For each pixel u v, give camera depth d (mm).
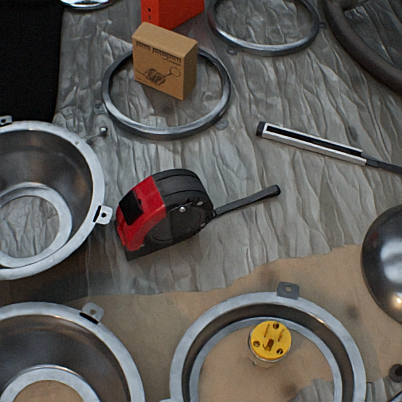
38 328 476
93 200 520
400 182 623
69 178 582
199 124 637
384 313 537
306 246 573
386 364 508
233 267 558
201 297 540
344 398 483
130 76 690
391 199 610
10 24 729
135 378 433
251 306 517
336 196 608
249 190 607
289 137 636
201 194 522
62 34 731
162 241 548
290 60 719
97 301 532
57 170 587
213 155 630
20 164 588
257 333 479
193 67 651
